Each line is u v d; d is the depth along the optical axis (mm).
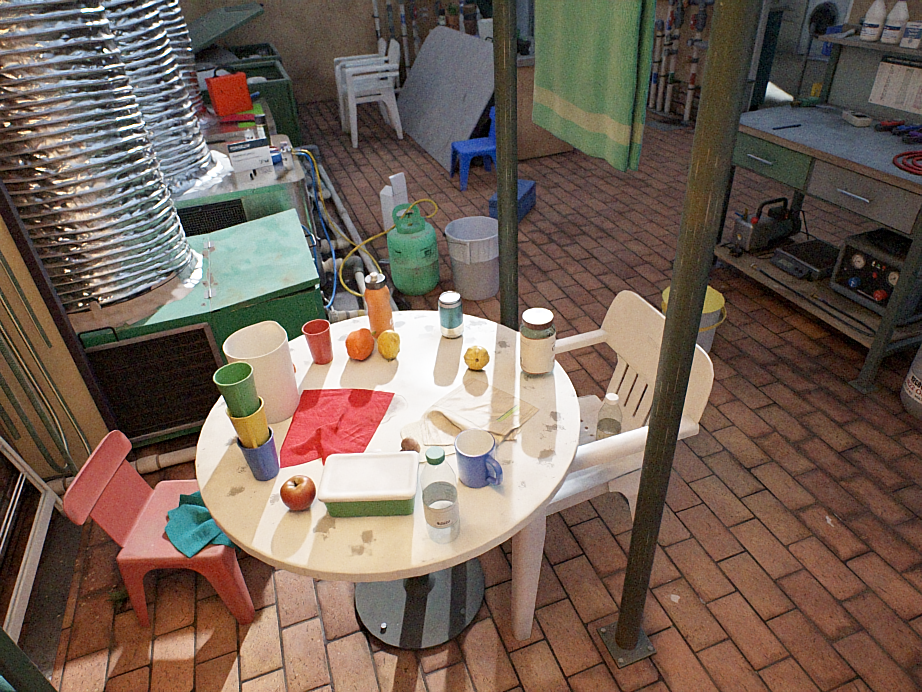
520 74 4772
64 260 2097
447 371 1563
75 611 1871
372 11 7107
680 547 1937
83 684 1682
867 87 2765
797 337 2837
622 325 1805
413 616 1768
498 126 1610
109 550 2052
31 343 1827
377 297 1627
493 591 1845
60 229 2056
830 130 2607
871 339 2457
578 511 2076
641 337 1728
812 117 2779
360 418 1428
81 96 1986
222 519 1204
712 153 891
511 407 1425
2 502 2124
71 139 1993
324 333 1563
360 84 5800
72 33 1942
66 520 2171
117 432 1787
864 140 2475
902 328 2508
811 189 2511
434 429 1377
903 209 2167
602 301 3198
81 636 1800
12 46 1832
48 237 2056
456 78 5357
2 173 1955
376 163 5306
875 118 2688
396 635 1731
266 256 2530
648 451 1260
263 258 2519
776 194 4247
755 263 3033
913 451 2216
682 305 1041
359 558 1111
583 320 3058
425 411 1432
